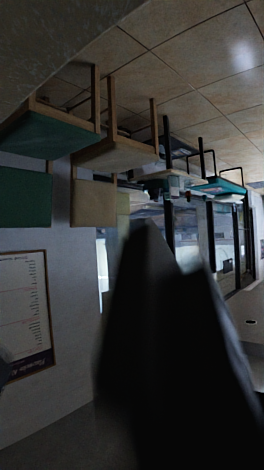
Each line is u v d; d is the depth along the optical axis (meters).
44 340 1.700
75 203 1.763
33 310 1.655
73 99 1.671
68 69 1.330
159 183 2.187
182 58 1.277
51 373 1.726
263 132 2.357
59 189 1.864
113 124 1.431
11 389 1.492
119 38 1.108
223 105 1.828
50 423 1.675
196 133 2.398
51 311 1.765
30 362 1.607
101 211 1.928
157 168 2.859
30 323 1.632
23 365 1.567
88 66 1.319
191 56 1.257
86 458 1.341
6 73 0.138
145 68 1.367
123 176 2.375
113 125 1.431
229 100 1.748
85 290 2.007
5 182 1.340
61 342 1.810
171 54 1.243
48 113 1.076
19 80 0.148
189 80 1.498
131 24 1.015
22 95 0.166
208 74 1.427
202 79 1.484
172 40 1.130
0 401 1.427
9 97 0.166
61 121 1.108
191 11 0.931
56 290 1.807
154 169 2.813
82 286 1.986
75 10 0.097
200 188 3.143
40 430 1.597
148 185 2.220
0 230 1.522
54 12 0.097
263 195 6.774
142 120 2.078
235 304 3.999
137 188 2.761
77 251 1.966
